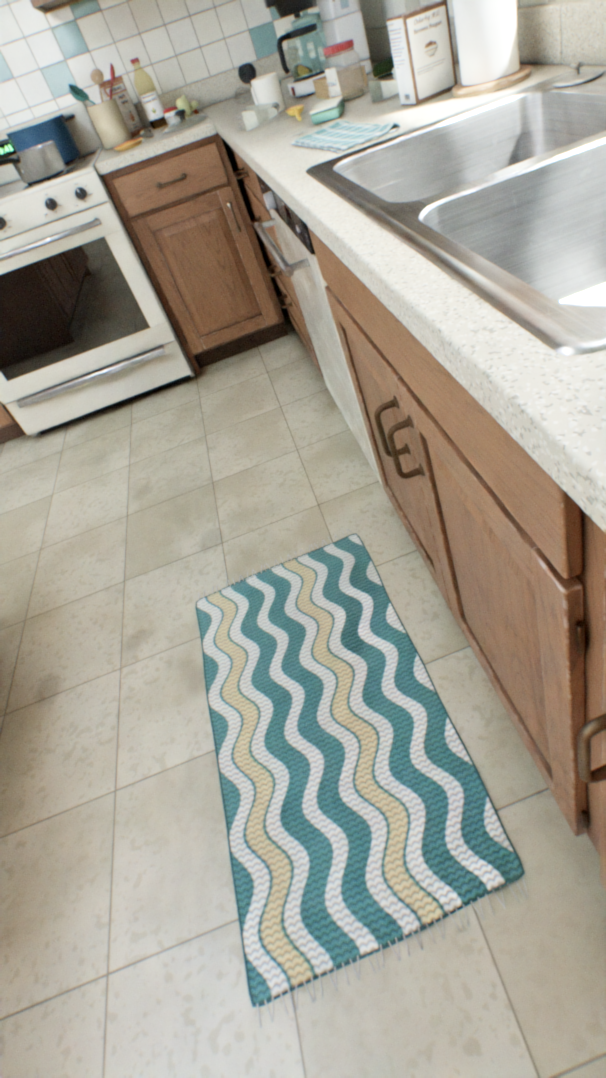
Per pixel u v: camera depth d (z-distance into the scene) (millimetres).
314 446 1972
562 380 377
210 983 930
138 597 1646
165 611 1576
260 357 2603
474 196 718
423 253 598
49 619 1676
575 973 826
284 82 2459
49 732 1379
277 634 1412
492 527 652
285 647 1377
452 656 1248
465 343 445
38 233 2092
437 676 1222
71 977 988
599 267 806
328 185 913
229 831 1094
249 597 1528
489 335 444
